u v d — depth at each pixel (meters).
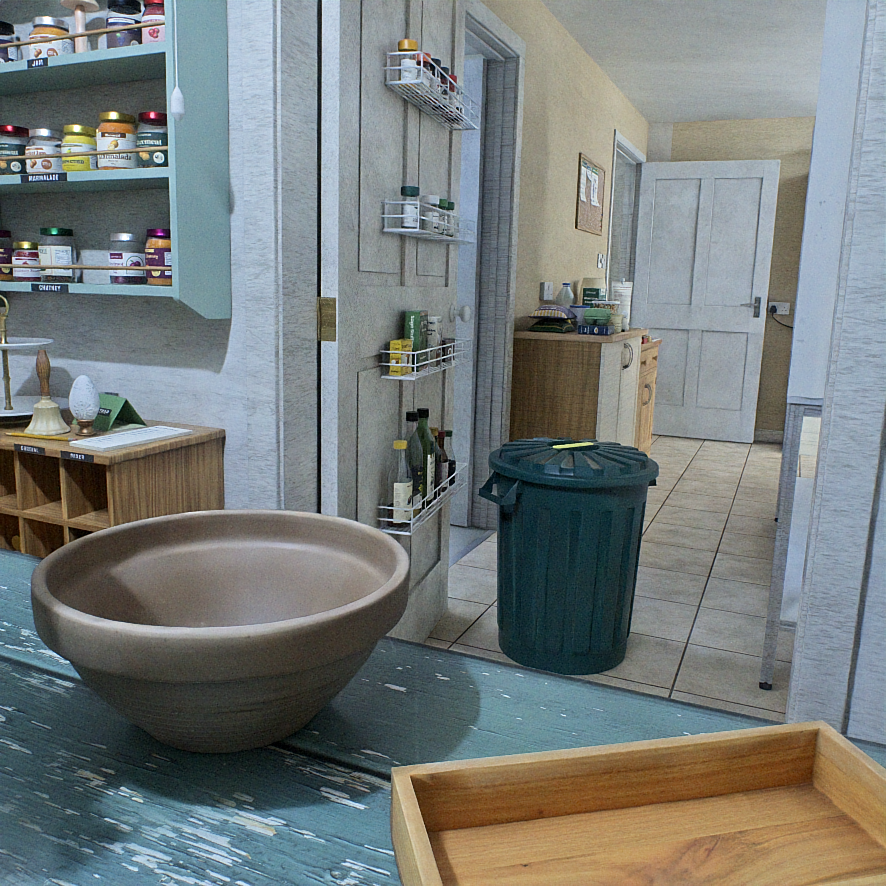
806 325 2.041
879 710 1.216
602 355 3.458
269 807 0.528
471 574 3.092
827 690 1.227
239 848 0.489
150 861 0.475
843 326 1.139
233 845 0.491
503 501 2.212
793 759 0.546
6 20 1.704
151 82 1.575
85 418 1.510
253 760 0.580
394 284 1.990
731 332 5.856
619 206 6.104
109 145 1.533
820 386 2.048
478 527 3.702
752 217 5.677
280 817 0.519
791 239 5.744
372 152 1.767
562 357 3.530
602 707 0.668
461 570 3.133
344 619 0.536
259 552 0.756
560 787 0.507
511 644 2.379
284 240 1.518
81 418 1.508
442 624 2.629
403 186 1.908
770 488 4.588
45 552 1.548
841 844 0.490
